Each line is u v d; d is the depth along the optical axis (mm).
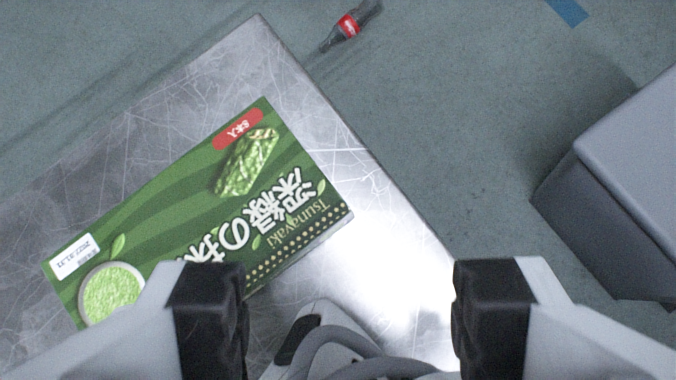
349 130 488
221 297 93
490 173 1312
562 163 976
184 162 463
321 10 1446
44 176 516
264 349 461
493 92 1348
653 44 1322
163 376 91
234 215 449
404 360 236
